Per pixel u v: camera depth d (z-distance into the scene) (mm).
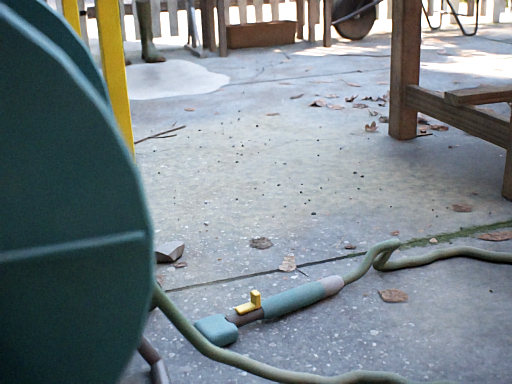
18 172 366
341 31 3961
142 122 2254
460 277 1087
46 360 416
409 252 1190
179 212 1439
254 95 2587
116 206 392
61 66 352
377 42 3914
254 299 960
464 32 4022
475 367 846
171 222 1386
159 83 2935
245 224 1356
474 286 1054
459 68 2968
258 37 3915
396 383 807
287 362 888
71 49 648
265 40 3940
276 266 1167
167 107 2461
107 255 402
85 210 387
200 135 2049
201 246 1264
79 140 370
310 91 2608
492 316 963
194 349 930
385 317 983
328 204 1439
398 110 1850
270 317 981
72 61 653
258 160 1770
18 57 343
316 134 1991
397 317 981
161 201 1510
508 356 863
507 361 853
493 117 1443
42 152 366
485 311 978
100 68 3482
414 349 897
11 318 397
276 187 1560
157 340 956
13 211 373
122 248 403
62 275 397
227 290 1092
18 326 401
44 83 352
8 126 355
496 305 992
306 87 2689
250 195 1517
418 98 1763
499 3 4729
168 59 3648
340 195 1487
